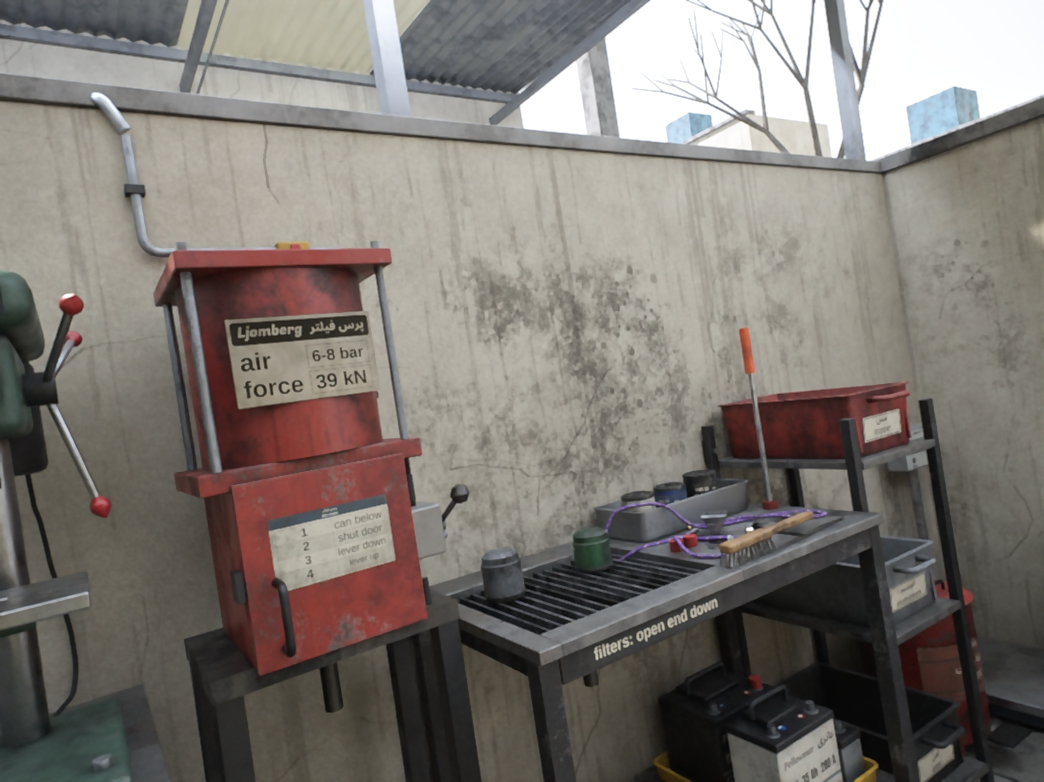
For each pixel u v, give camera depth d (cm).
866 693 191.6
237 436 96.5
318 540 97.4
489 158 160.0
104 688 112.0
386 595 102.1
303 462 98.3
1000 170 221.0
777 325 212.2
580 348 170.0
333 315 100.7
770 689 149.8
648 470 178.9
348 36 359.5
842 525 142.1
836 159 234.4
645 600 113.8
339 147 140.6
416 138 150.2
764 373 207.0
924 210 241.0
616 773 165.5
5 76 110.8
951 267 236.1
